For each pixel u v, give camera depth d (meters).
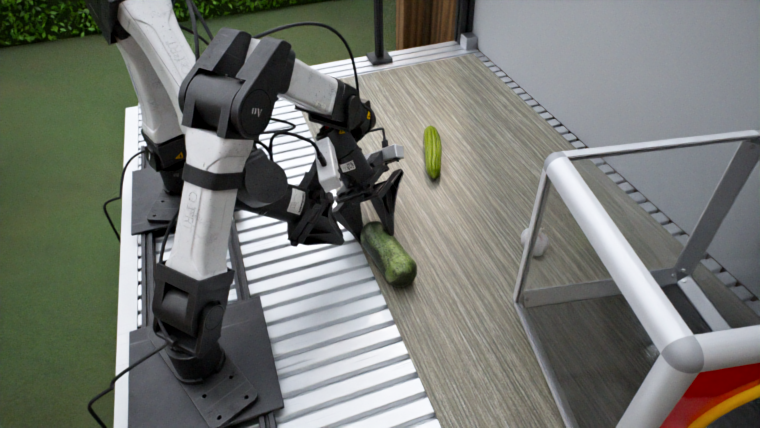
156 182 1.044
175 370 0.707
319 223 0.805
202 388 0.696
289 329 0.807
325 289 0.865
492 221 0.977
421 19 2.102
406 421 0.694
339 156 0.869
